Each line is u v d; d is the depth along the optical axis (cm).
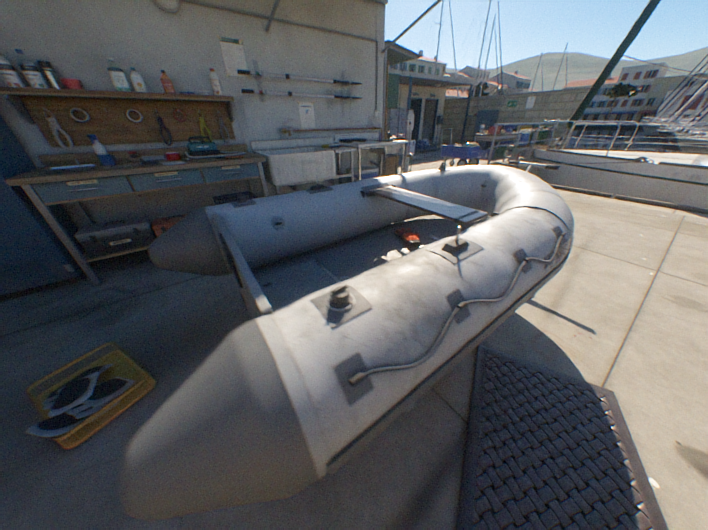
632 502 80.1
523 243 88.6
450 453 93.6
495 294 73.0
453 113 1164.3
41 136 187.9
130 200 233.5
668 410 106.5
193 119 235.8
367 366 48.2
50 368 128.0
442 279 66.6
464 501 80.7
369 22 298.6
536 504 79.9
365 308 54.7
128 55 197.3
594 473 86.7
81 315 163.2
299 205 135.2
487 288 71.3
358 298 56.9
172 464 37.8
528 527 75.4
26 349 139.0
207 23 216.6
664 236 262.2
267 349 44.9
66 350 138.1
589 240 255.5
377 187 165.5
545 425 100.5
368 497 82.9
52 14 170.0
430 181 183.0
